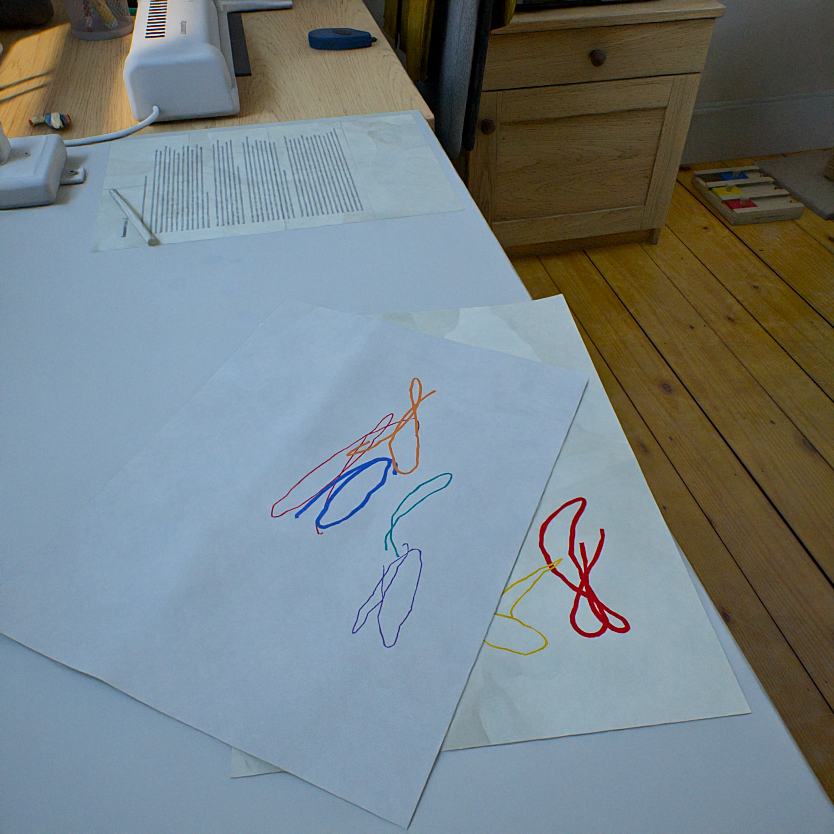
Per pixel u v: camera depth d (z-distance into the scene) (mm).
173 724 301
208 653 323
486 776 286
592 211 1905
